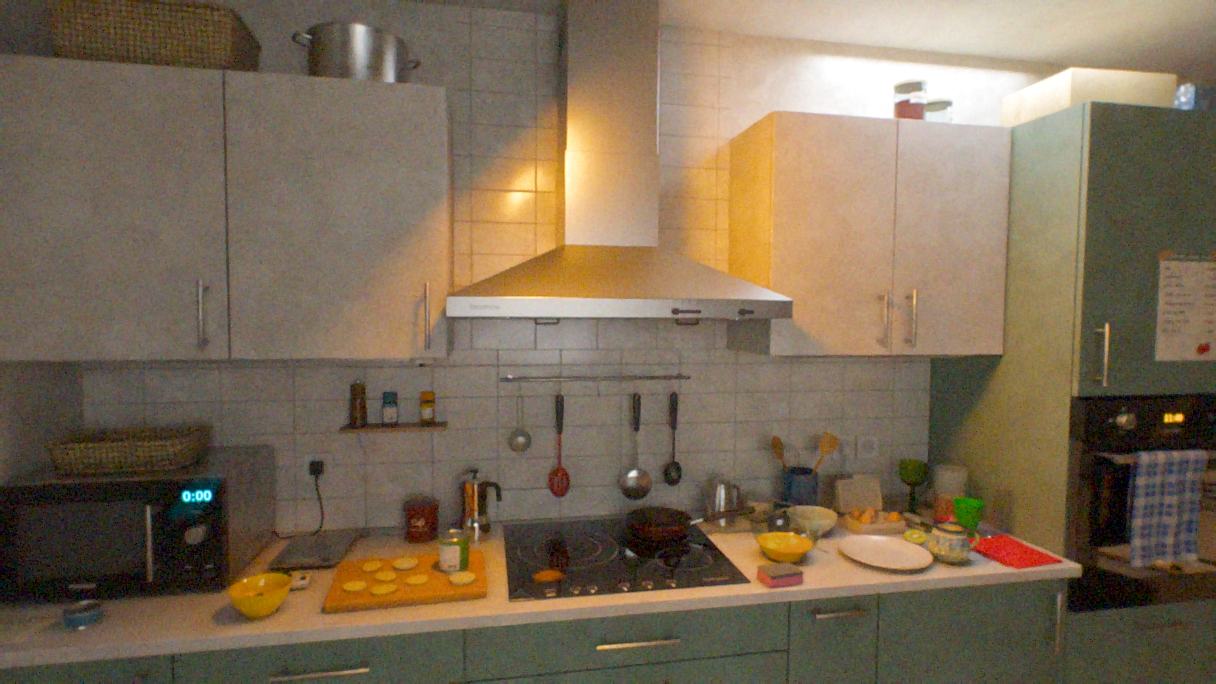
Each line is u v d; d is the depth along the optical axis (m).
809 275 1.814
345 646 1.383
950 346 1.912
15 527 1.403
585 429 2.044
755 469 2.162
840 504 2.001
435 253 1.617
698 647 1.539
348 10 1.856
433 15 1.901
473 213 1.943
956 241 1.898
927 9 1.907
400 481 1.943
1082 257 1.693
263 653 1.352
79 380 1.754
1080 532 1.708
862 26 2.024
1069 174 1.729
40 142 1.442
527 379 1.959
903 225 1.862
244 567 1.637
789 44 2.117
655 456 2.093
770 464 2.171
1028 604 1.713
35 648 1.244
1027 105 2.028
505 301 1.510
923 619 1.654
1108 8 1.892
